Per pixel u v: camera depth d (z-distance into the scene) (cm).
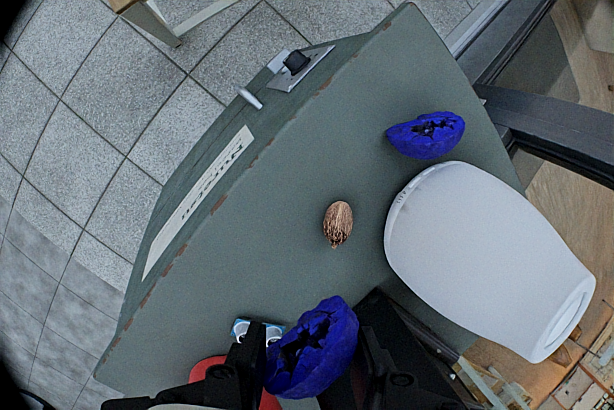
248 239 24.2
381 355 11.6
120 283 94.1
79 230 82.8
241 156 31.5
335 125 23.0
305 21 83.3
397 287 31.2
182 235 30.7
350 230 24.7
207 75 81.0
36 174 71.0
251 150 30.1
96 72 68.9
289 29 83.0
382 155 25.1
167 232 37.5
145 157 83.4
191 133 85.7
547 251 15.7
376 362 11.0
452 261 19.2
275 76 48.0
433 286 20.8
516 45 81.3
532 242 16.3
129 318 23.7
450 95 25.0
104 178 80.8
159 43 72.8
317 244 26.3
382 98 23.3
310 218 25.2
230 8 75.4
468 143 27.5
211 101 84.2
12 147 64.2
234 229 23.5
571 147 47.7
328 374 11.9
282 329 27.7
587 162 45.5
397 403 8.7
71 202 79.0
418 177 24.6
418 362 21.7
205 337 26.4
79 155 75.4
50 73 62.5
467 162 28.2
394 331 25.2
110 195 83.3
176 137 84.6
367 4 86.2
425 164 26.7
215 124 68.4
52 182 74.3
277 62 43.3
